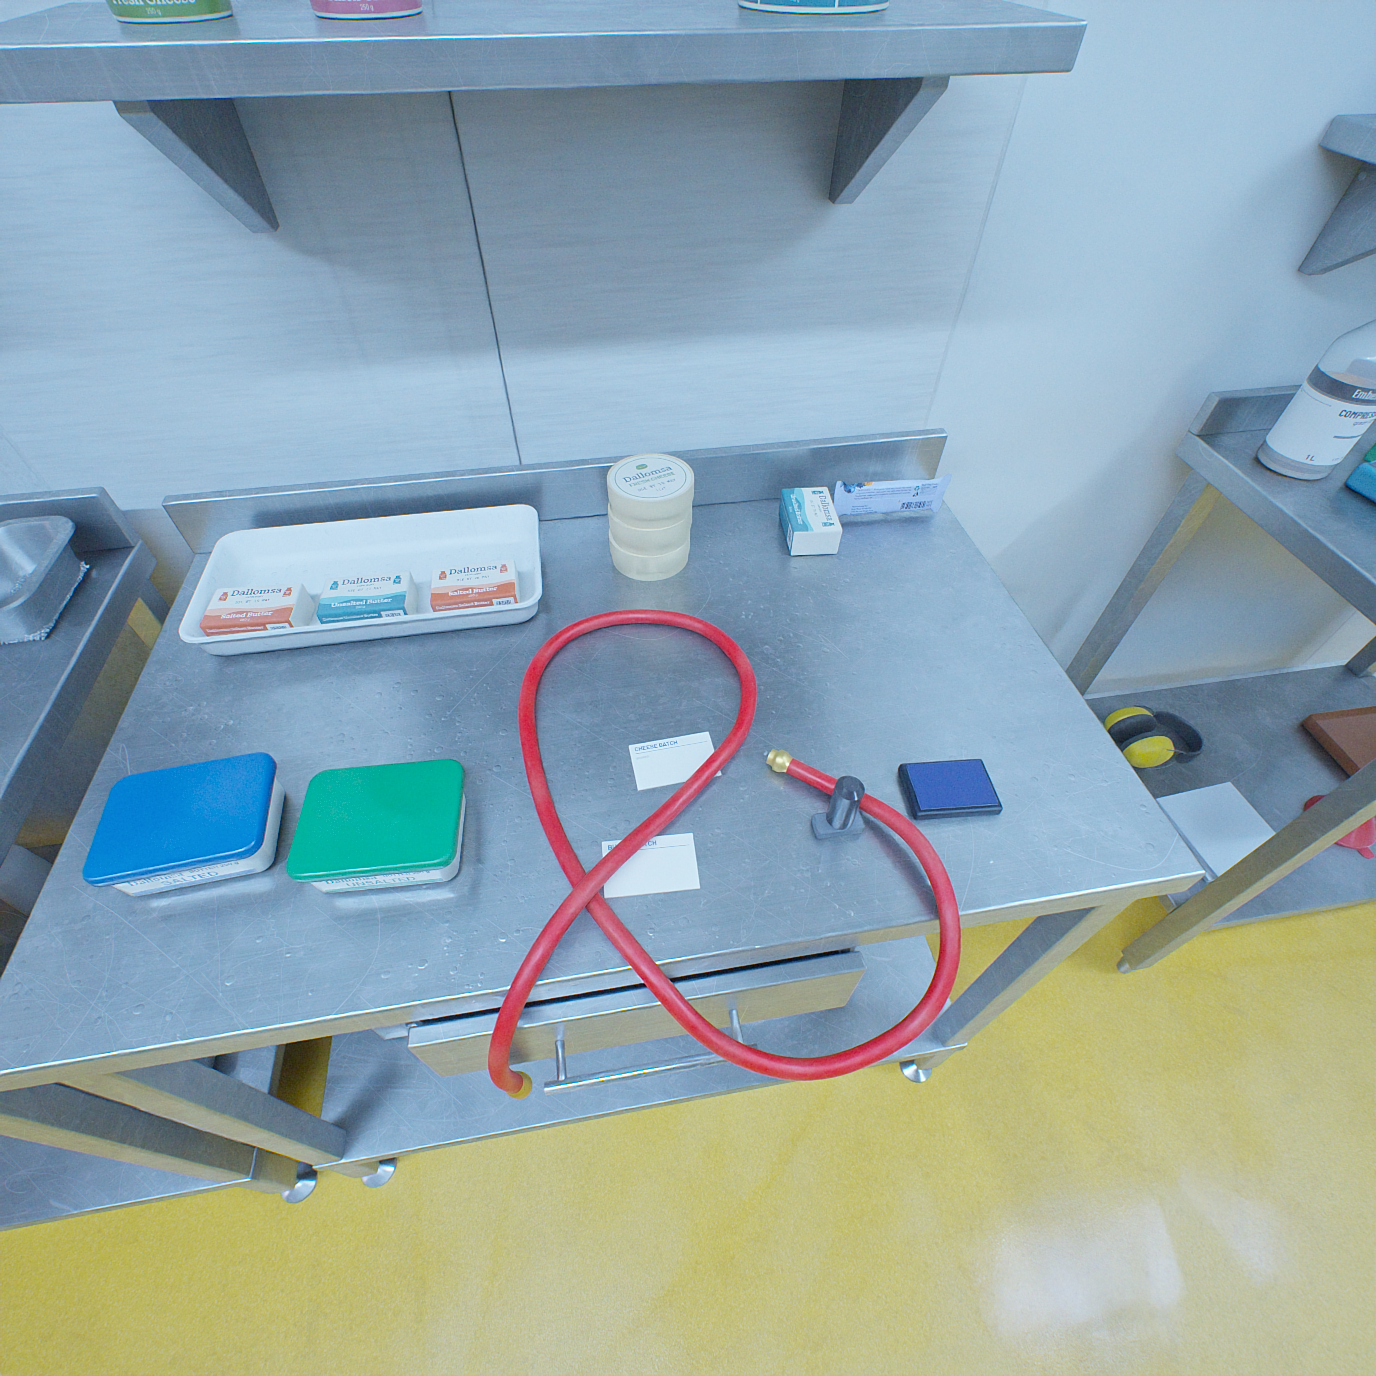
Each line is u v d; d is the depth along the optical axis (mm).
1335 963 1421
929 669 792
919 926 609
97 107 643
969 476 1125
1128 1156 1206
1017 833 656
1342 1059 1306
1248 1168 1195
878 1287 1093
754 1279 1099
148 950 583
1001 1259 1115
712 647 815
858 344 930
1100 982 1396
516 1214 1152
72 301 752
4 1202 985
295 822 663
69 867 632
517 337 853
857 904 610
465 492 921
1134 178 832
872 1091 1270
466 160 716
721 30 493
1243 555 1381
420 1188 1175
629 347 884
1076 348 986
